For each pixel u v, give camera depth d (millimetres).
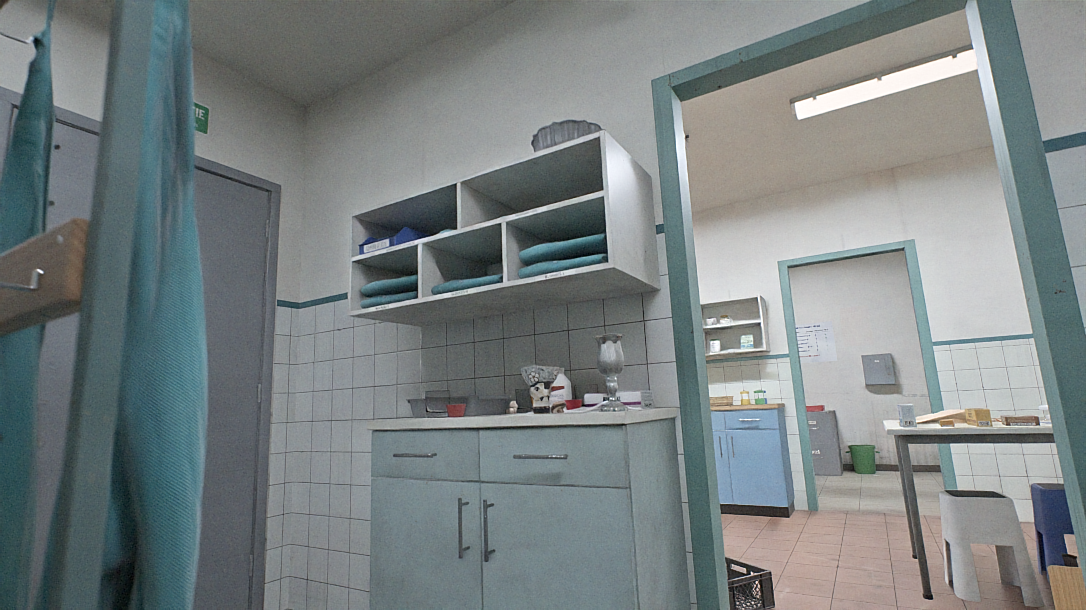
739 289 4813
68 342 2032
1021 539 2311
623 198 1634
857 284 6610
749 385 4658
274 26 2453
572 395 1961
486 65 2406
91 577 504
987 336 3869
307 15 2395
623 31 2056
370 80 2825
